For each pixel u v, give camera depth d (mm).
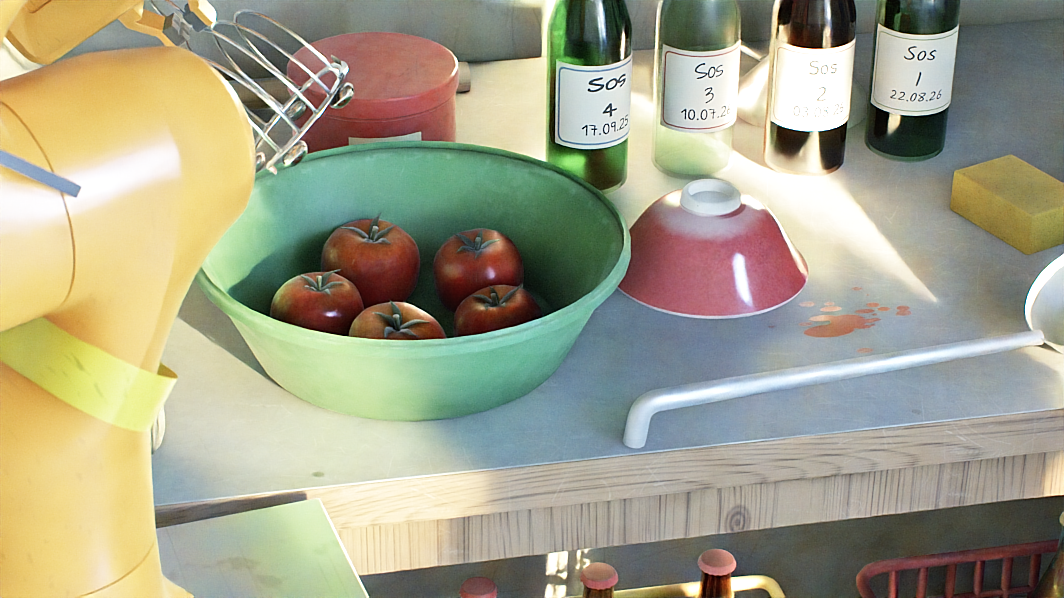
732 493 1600
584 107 1784
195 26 1625
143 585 1165
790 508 1617
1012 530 2463
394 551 1564
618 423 1543
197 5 1613
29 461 1094
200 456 1502
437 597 2347
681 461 1522
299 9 2000
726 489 1597
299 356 1503
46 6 1600
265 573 1388
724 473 1534
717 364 1610
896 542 2438
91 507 1117
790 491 1610
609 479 1517
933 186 1853
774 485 1604
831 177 1864
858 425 1545
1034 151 1911
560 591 2376
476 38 2048
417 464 1497
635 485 1524
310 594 1371
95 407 1098
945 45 1839
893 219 1802
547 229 1678
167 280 1096
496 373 1514
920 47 1833
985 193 1774
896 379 1596
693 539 2379
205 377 1587
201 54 2001
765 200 1828
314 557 1403
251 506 1469
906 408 1564
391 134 1789
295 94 1731
